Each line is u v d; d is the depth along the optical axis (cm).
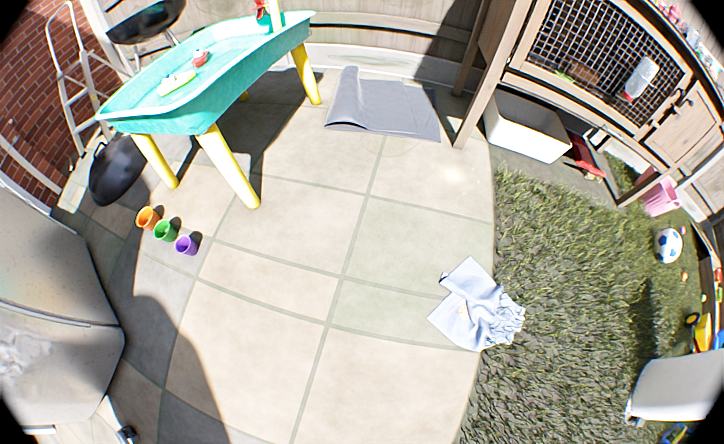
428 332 58.4
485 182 82.1
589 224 75.1
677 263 58.9
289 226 72.1
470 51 81.7
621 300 56.4
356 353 55.7
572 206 79.0
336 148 87.4
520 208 74.0
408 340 57.5
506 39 42.9
